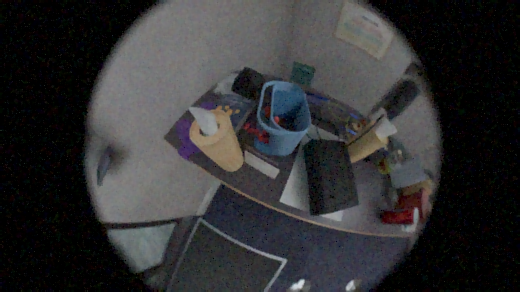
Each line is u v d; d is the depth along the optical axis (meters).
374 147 0.180
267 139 0.306
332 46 0.950
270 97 0.434
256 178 0.278
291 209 0.241
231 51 0.471
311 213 0.203
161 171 0.378
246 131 0.347
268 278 0.601
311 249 0.765
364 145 0.204
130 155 0.206
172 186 0.471
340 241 0.766
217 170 0.284
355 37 0.630
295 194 0.259
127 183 0.197
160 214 0.387
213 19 0.235
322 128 0.365
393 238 0.542
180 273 0.484
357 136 0.229
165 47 0.171
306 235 0.852
